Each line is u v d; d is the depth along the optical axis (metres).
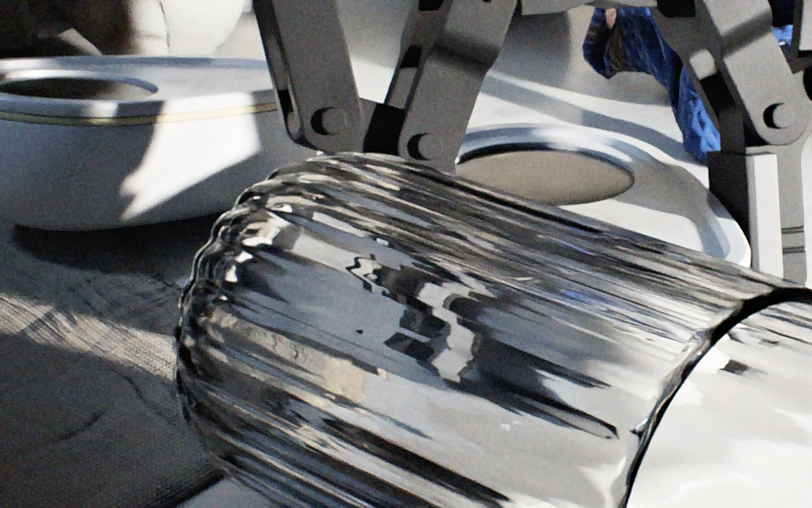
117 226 0.468
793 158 0.432
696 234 0.423
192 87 0.485
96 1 0.543
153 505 0.368
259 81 0.500
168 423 0.398
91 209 0.457
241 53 0.628
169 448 0.388
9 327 0.435
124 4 0.551
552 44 0.651
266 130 0.484
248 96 0.477
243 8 0.602
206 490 0.377
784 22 0.630
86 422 0.396
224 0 0.591
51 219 0.458
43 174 0.450
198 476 0.379
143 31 0.556
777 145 0.425
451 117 0.405
